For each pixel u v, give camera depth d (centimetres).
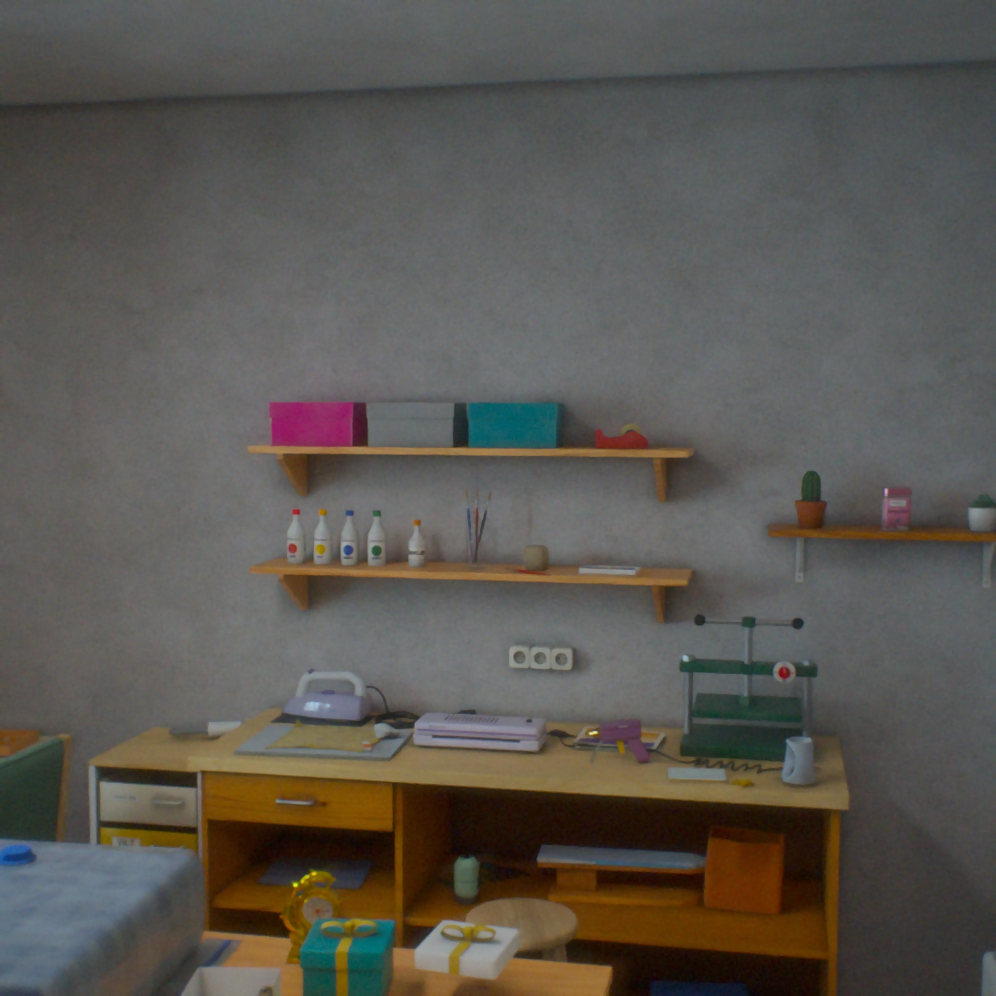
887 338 383.3
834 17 330.8
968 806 387.6
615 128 394.7
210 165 420.7
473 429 386.2
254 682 429.5
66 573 440.2
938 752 388.3
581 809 408.6
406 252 409.9
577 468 403.8
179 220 424.0
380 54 367.2
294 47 360.2
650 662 403.4
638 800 404.8
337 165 412.4
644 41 353.3
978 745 385.9
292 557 407.0
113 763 390.7
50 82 400.5
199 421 427.2
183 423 428.4
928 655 387.0
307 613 424.3
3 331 438.9
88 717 442.1
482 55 368.0
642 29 341.9
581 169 397.5
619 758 367.7
